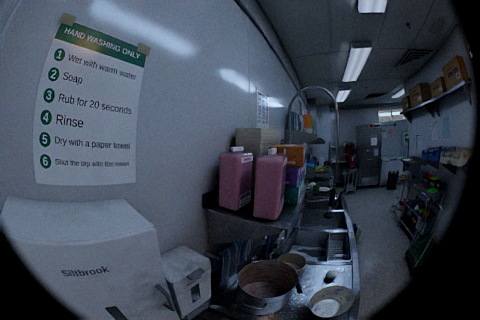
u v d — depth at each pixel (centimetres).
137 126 29.0
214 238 40.7
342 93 283.8
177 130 37.9
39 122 12.3
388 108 347.3
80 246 7.4
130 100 27.7
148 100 31.6
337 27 110.9
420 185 74.3
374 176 295.3
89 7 18.5
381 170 291.2
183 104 40.1
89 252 8.0
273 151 38.1
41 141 12.3
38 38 10.7
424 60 84.6
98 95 22.1
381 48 115.6
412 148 143.1
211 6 52.5
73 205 14.1
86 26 18.8
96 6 19.7
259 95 84.0
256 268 48.1
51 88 14.4
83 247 7.7
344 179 344.7
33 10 7.7
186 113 40.8
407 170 148.2
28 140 10.1
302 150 42.9
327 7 91.0
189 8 42.7
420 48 74.0
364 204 224.8
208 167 46.4
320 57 172.2
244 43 74.0
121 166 24.8
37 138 11.7
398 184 236.2
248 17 82.0
